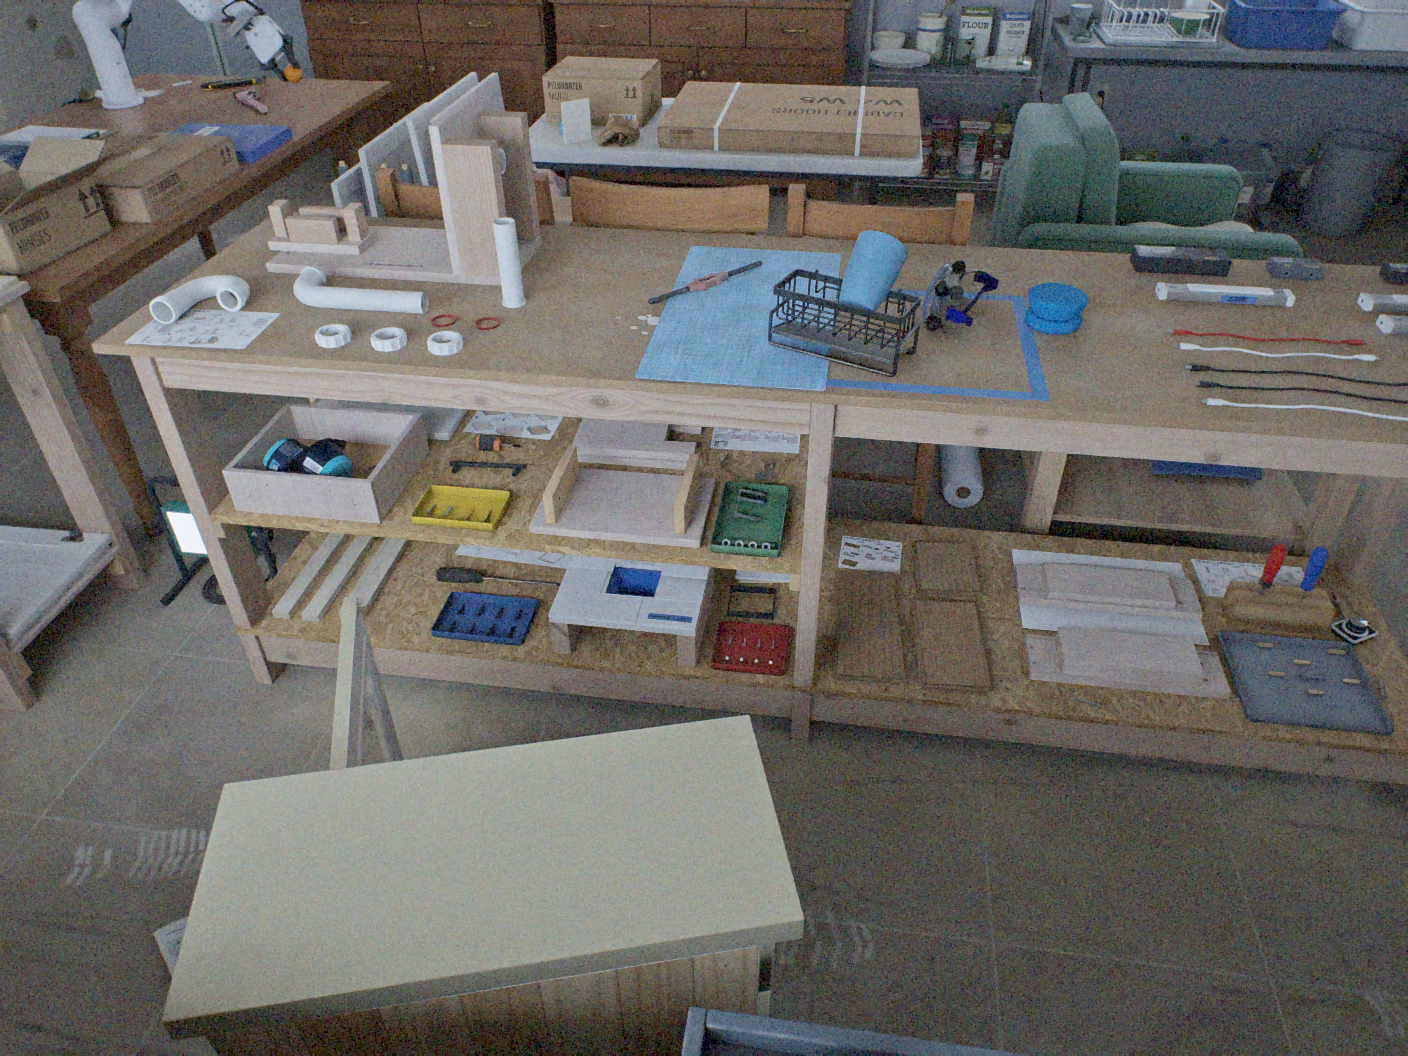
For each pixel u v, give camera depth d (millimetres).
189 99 3384
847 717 2058
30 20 4730
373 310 1811
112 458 2537
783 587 2255
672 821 1195
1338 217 4311
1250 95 4609
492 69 4631
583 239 2087
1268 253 2735
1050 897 1821
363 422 2116
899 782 2029
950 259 1990
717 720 1321
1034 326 1728
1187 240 2764
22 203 2143
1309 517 2429
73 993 1689
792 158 2905
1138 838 1920
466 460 2123
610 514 1935
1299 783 2021
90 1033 1635
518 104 4709
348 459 1992
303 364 1678
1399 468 1548
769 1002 1188
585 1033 1160
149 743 2124
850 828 1942
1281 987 1684
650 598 2064
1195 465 2610
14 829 1953
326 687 2250
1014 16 4386
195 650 2348
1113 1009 1656
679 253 2023
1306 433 1483
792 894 1116
